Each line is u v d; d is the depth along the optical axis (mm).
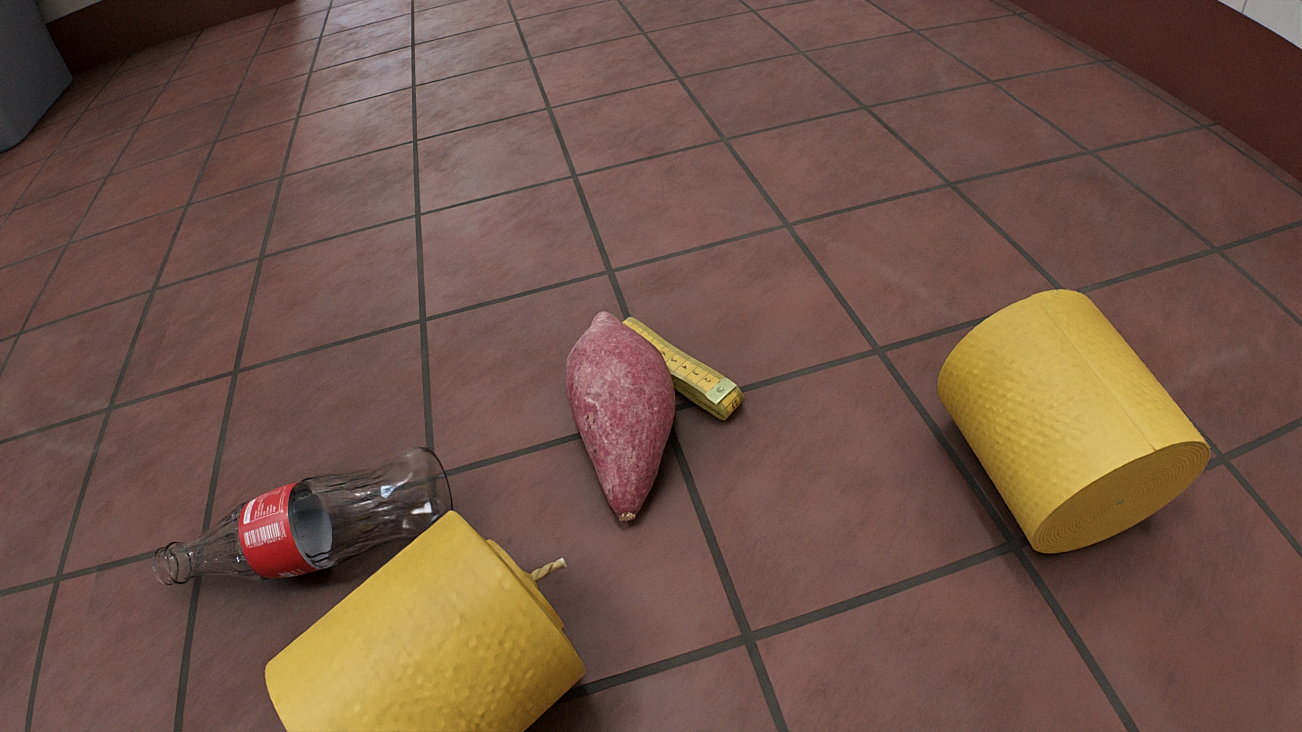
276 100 858
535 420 437
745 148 635
